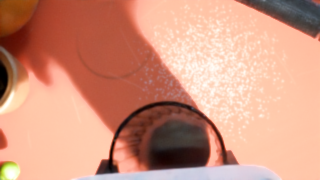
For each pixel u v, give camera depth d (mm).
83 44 371
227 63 357
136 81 364
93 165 362
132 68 365
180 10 365
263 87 352
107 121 364
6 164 338
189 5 364
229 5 360
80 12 374
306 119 346
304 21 326
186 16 364
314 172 342
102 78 367
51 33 375
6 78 364
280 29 354
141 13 368
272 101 350
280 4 327
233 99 354
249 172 196
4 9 320
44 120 370
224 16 360
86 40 371
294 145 345
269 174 192
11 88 331
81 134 365
